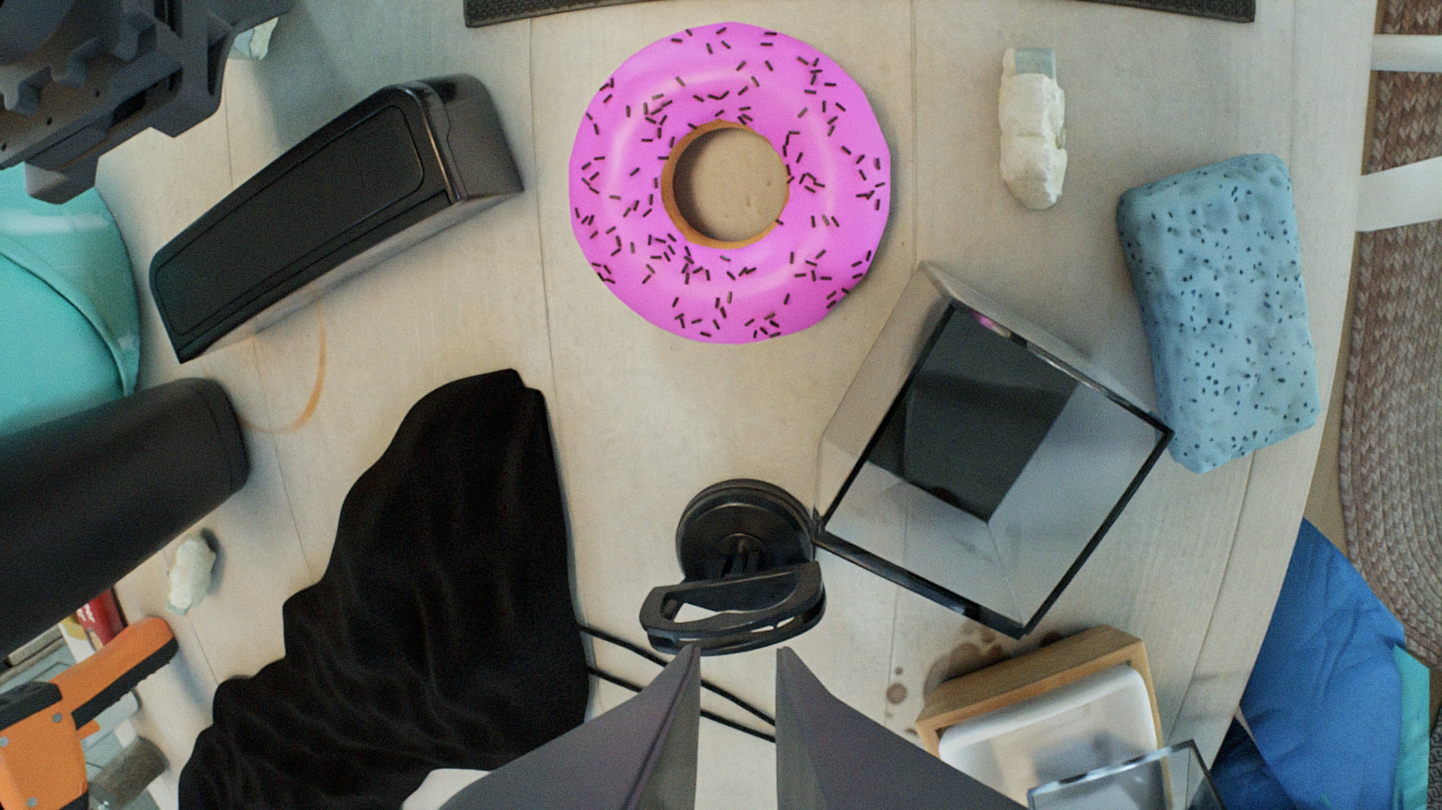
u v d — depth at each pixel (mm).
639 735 89
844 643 309
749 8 230
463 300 277
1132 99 223
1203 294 219
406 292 278
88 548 209
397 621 296
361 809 375
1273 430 230
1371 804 261
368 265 259
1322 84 208
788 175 221
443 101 213
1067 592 289
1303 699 305
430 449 272
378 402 297
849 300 260
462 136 221
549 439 291
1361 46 200
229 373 303
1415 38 234
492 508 283
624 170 221
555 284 271
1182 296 218
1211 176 204
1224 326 221
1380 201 250
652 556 305
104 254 273
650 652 323
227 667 378
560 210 261
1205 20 208
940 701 288
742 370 274
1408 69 242
